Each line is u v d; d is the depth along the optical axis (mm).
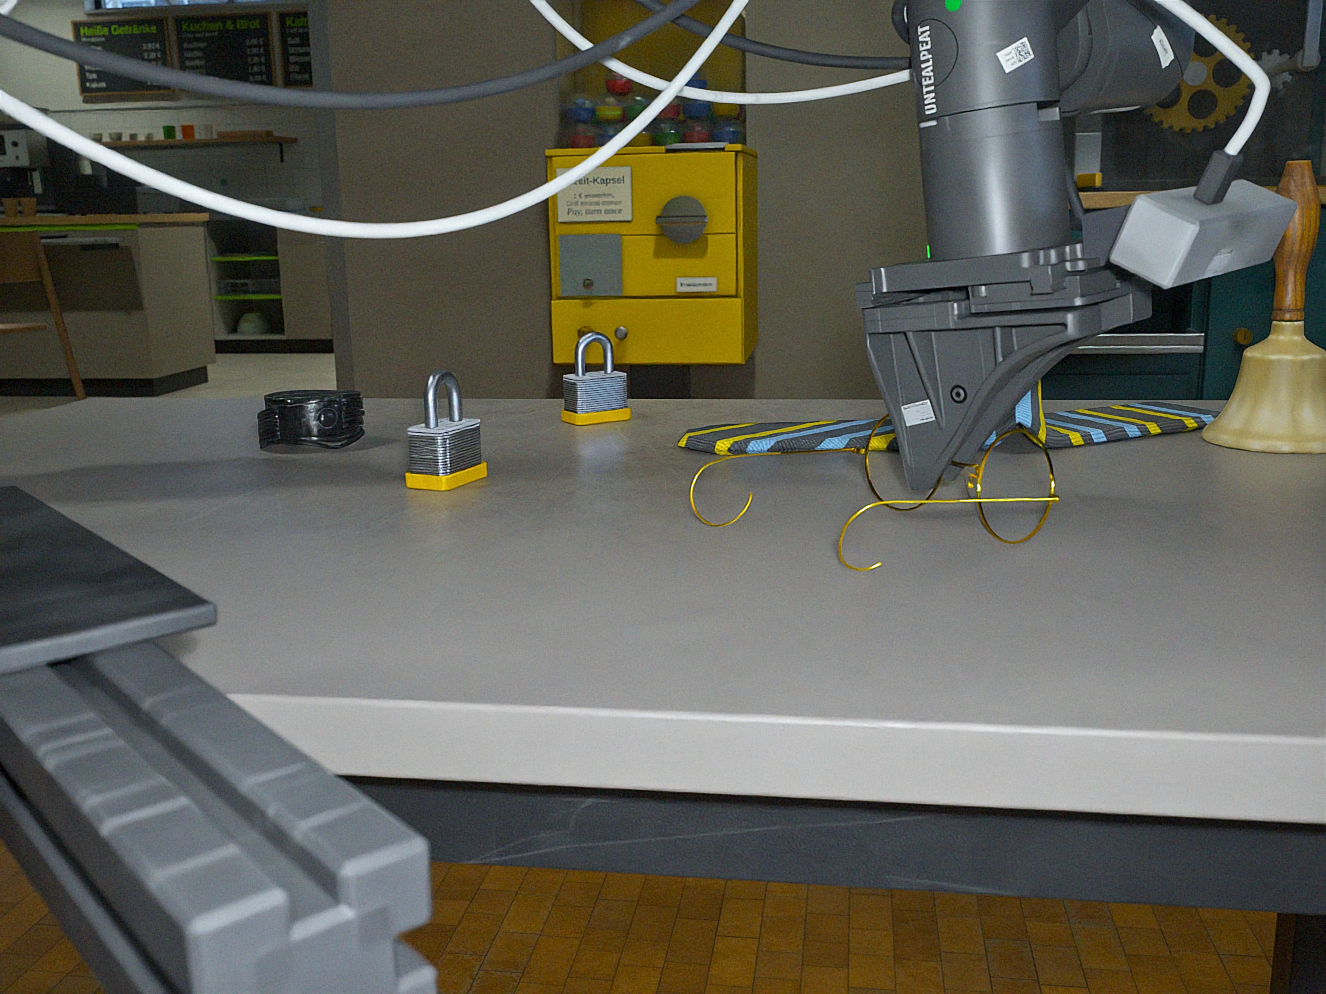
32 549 371
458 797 422
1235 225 443
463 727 371
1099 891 395
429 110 2575
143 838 209
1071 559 505
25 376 6479
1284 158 2265
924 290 550
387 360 2708
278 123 8519
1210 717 350
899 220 2485
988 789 351
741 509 600
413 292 2666
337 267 2677
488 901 1668
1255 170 2276
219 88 358
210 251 8228
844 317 2543
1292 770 337
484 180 2590
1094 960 1511
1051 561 503
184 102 8595
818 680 383
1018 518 572
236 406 959
